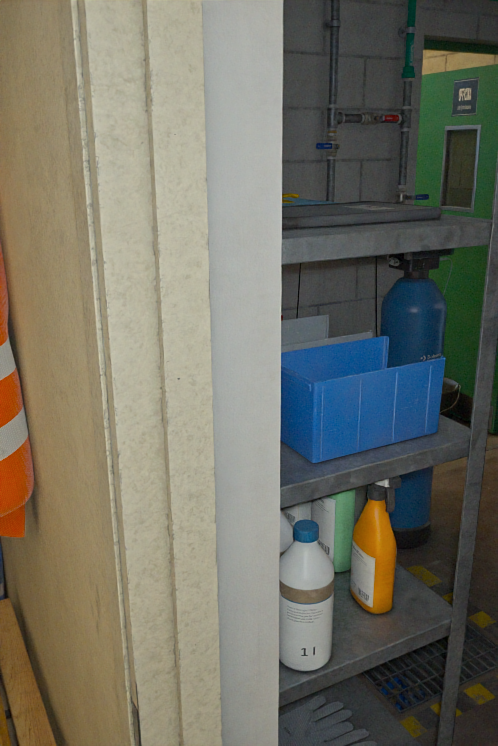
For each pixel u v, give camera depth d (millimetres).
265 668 886
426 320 2628
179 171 615
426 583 2709
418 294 2628
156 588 744
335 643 1113
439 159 4146
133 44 578
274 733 928
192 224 635
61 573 1128
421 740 1987
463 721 2051
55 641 1336
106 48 569
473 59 4053
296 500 928
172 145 605
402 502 2876
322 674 1050
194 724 809
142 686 772
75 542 966
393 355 2710
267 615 861
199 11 584
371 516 1148
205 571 753
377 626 1152
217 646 792
